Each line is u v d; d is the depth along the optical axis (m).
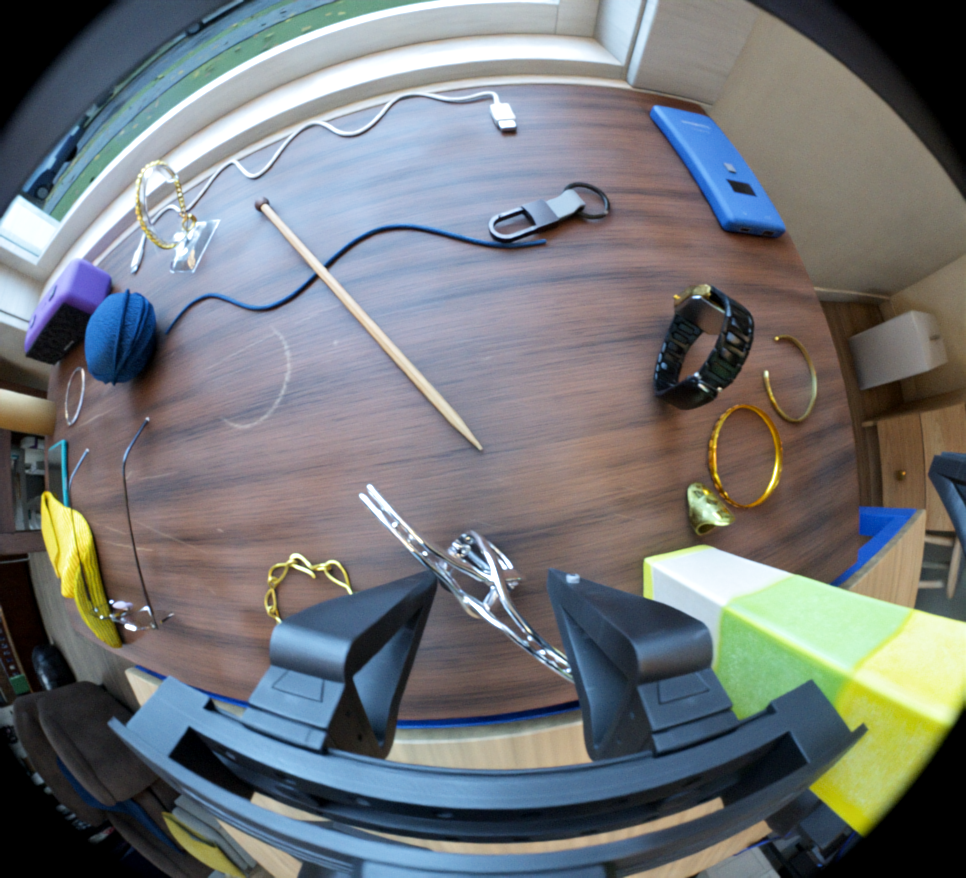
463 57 0.189
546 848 0.138
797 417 0.163
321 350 0.182
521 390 0.174
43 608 0.803
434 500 0.171
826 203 0.310
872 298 0.681
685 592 0.116
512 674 0.158
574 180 0.187
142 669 0.188
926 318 0.383
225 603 0.170
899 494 0.508
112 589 0.175
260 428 0.180
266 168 0.203
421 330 0.180
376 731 0.073
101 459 0.188
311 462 0.176
